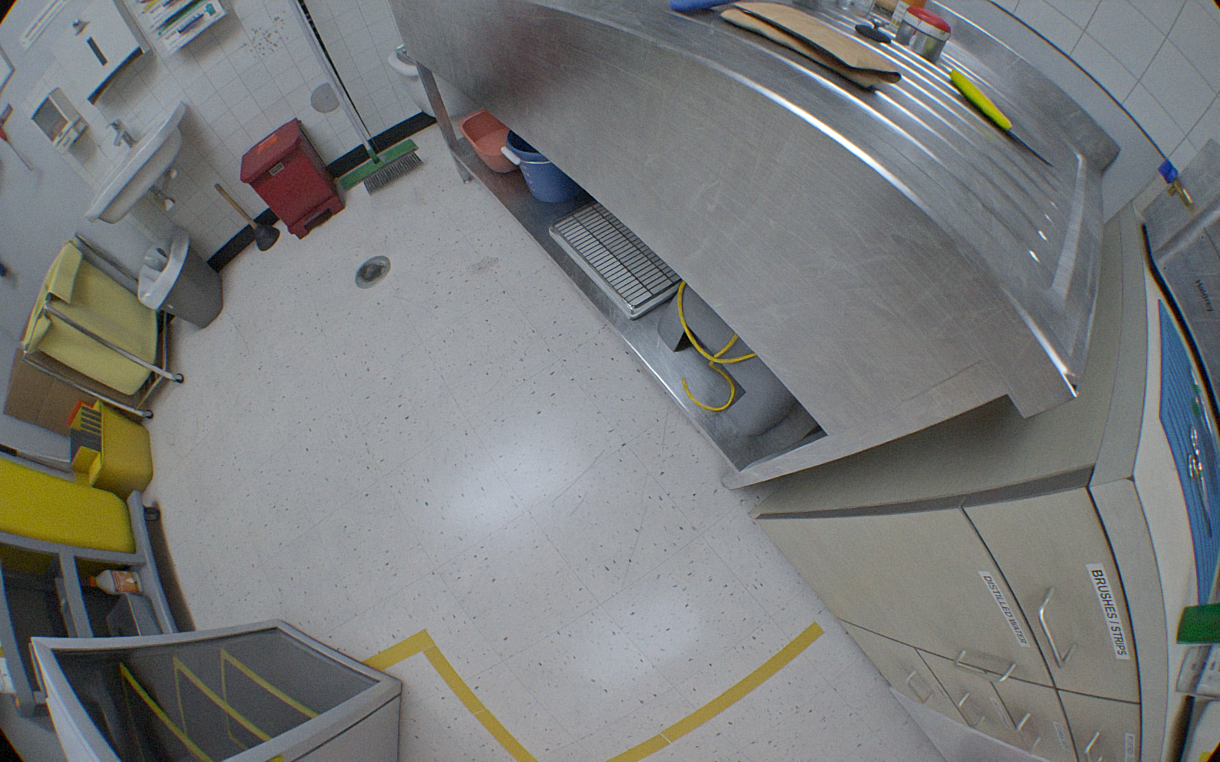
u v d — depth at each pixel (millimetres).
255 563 873
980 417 354
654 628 850
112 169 540
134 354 857
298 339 1162
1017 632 221
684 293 740
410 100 1402
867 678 751
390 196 1397
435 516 956
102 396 749
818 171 213
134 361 834
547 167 921
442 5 443
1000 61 284
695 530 940
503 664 813
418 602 869
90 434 645
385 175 1355
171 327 1229
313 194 1230
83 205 503
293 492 968
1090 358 202
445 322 1164
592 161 462
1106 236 266
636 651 828
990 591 251
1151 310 135
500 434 1037
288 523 931
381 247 1292
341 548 913
